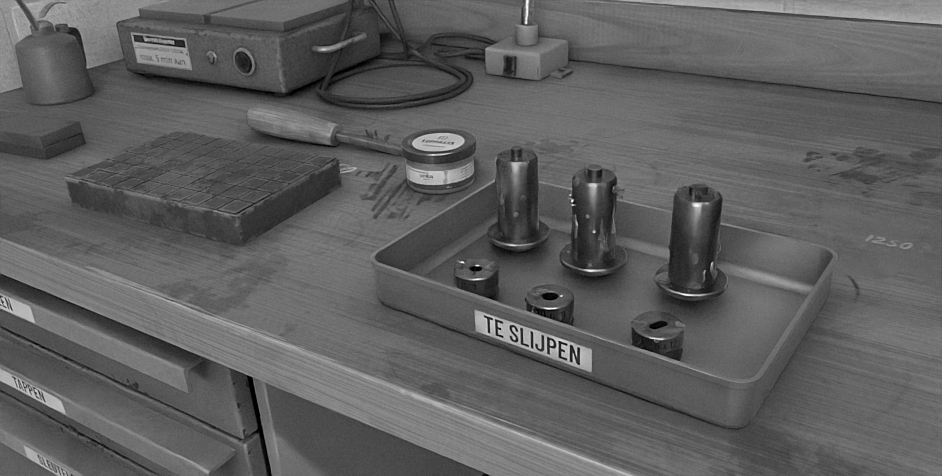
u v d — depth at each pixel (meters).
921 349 0.487
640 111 0.898
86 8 1.177
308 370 0.514
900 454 0.409
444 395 0.465
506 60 1.020
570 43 1.090
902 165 0.736
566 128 0.858
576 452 0.420
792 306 0.533
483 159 0.789
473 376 0.480
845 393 0.453
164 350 0.636
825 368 0.474
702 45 0.996
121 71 1.140
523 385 0.471
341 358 0.502
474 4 1.145
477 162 0.782
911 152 0.762
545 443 0.427
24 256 0.662
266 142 0.856
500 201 0.592
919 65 0.880
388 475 0.836
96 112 0.973
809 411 0.441
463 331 0.515
